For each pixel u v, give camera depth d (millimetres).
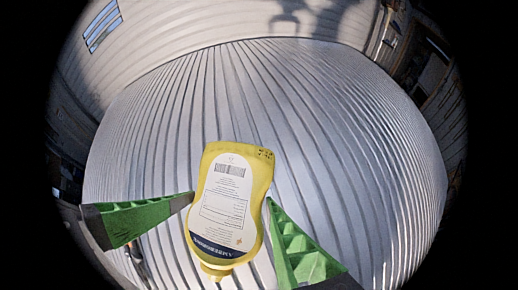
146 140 213
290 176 178
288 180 163
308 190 152
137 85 412
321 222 123
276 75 310
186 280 67
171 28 403
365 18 462
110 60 292
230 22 506
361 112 229
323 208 144
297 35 663
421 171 104
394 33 509
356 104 247
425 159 114
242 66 373
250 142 201
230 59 417
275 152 189
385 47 782
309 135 216
